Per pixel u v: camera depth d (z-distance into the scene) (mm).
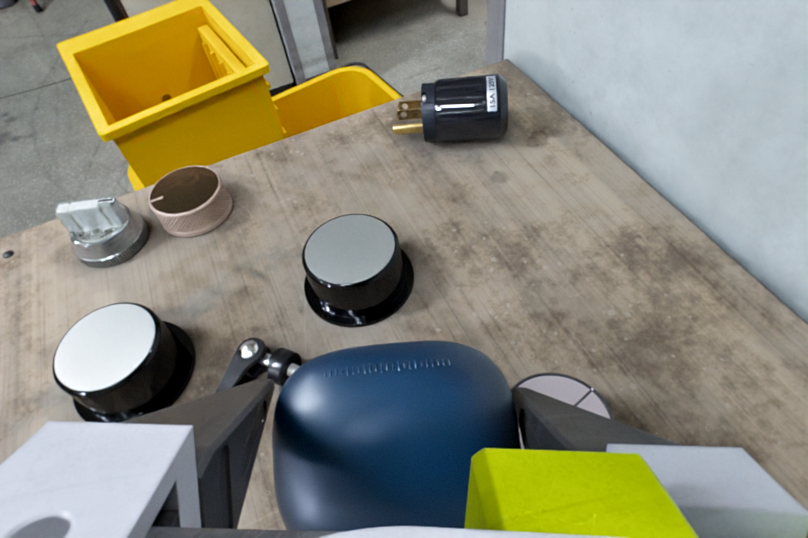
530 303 272
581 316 264
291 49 1522
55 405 265
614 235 293
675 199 307
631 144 323
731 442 221
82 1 2322
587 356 251
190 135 714
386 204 326
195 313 291
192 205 315
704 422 227
